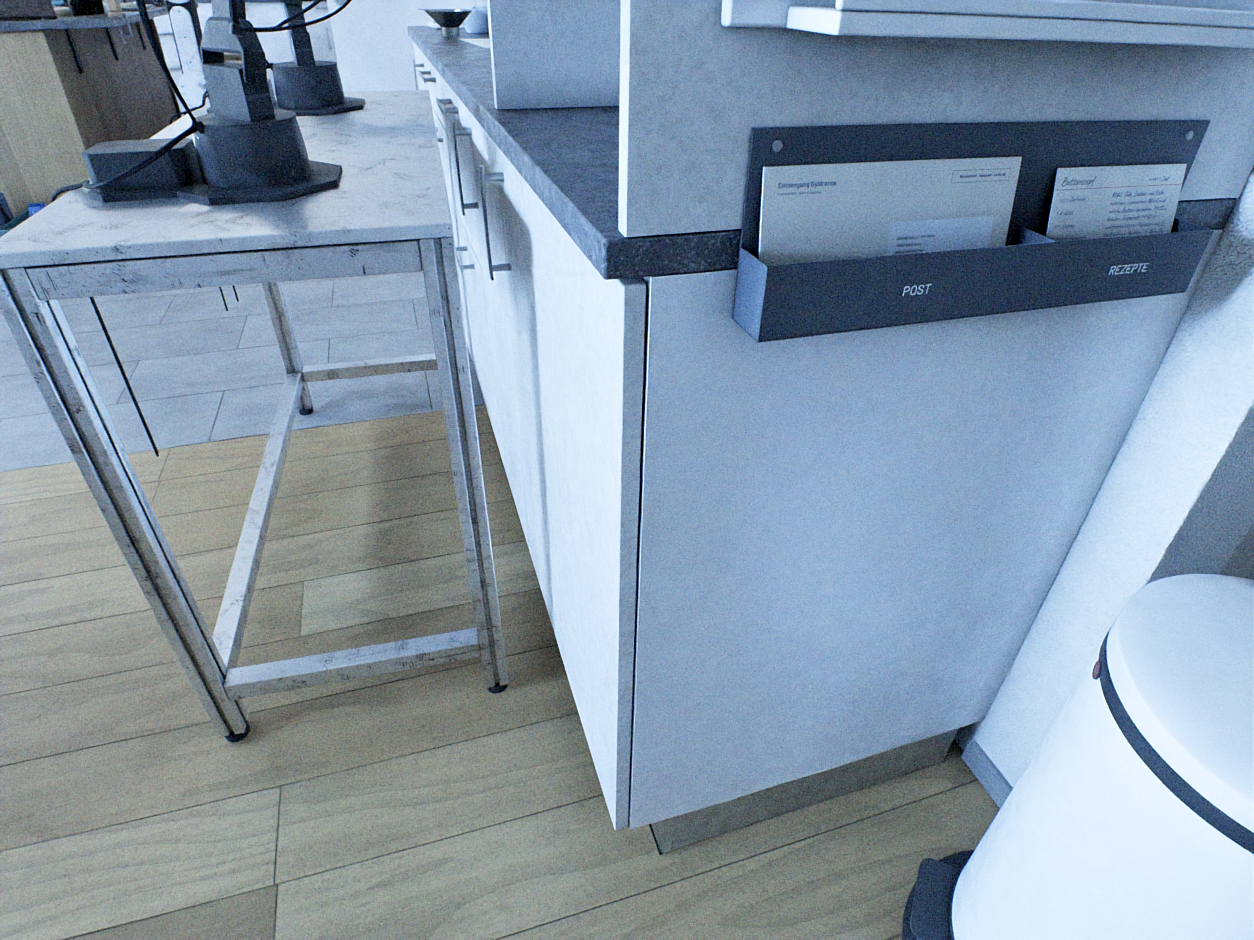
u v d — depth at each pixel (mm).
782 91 474
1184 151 604
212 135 843
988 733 1124
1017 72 518
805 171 506
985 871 819
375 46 3324
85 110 3170
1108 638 650
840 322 539
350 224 787
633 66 437
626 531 658
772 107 478
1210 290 701
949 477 756
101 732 1181
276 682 1124
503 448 1605
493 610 1151
